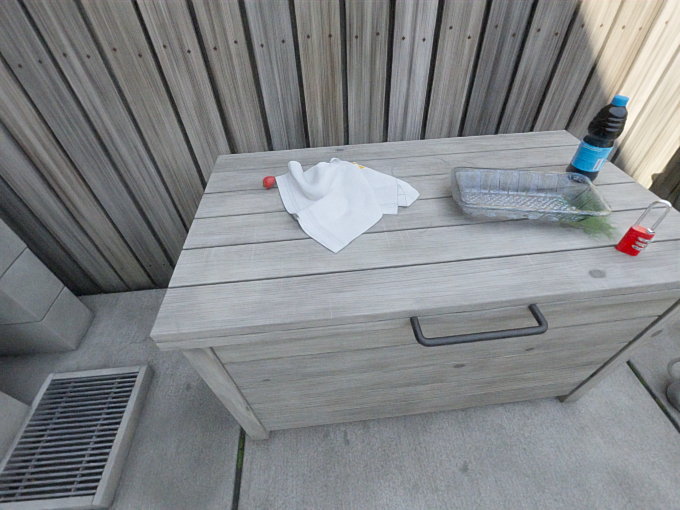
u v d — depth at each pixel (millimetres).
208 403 903
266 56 741
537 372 707
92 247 1082
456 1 700
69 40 678
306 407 716
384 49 754
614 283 465
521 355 636
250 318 443
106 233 1050
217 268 514
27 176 883
